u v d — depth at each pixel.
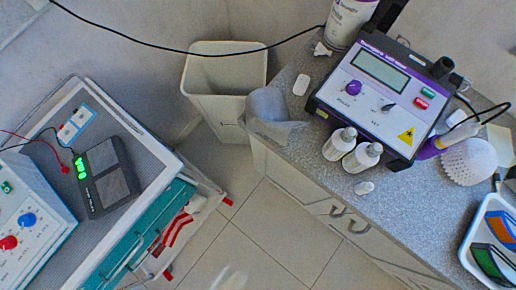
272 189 1.302
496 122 0.510
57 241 0.424
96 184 0.467
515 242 0.382
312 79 0.555
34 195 0.413
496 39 0.431
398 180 0.470
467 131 0.338
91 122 0.551
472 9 0.423
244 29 1.047
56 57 0.557
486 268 0.388
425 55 0.580
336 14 0.495
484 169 0.409
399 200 0.456
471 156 0.419
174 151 1.243
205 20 0.942
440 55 0.551
